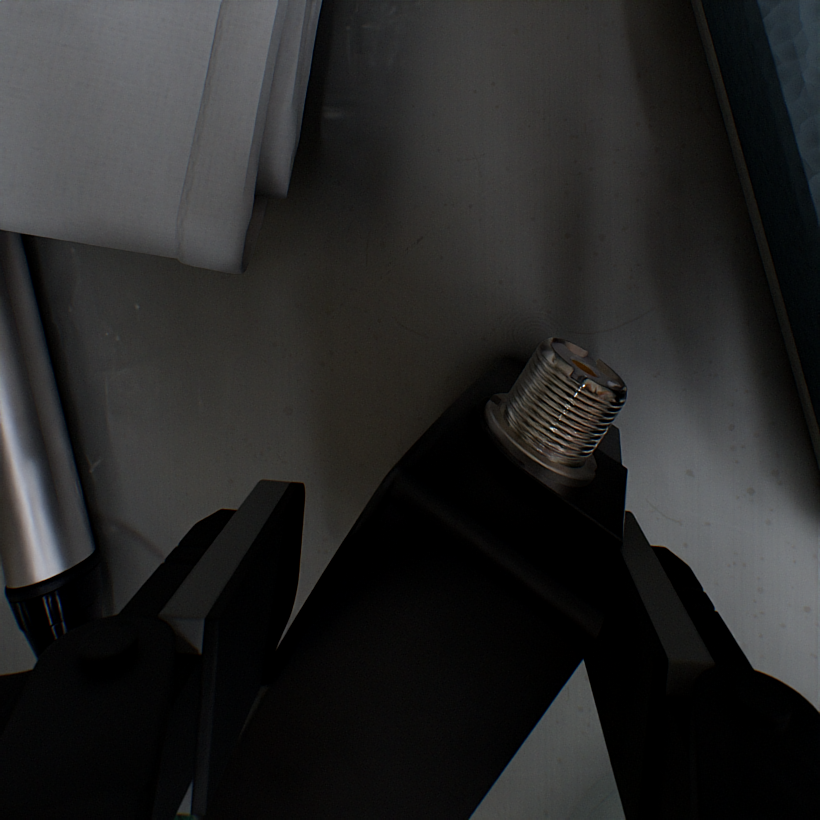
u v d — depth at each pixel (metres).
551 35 0.148
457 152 0.156
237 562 0.078
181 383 0.181
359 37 0.162
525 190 0.151
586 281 0.148
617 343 0.147
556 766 0.154
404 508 0.079
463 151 0.155
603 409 0.092
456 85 0.155
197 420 0.179
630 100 0.144
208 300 0.177
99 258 0.187
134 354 0.185
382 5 0.159
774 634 0.140
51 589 0.171
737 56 0.106
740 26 0.099
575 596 0.076
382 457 0.164
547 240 0.150
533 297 0.152
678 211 0.142
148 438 0.184
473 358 0.156
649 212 0.144
